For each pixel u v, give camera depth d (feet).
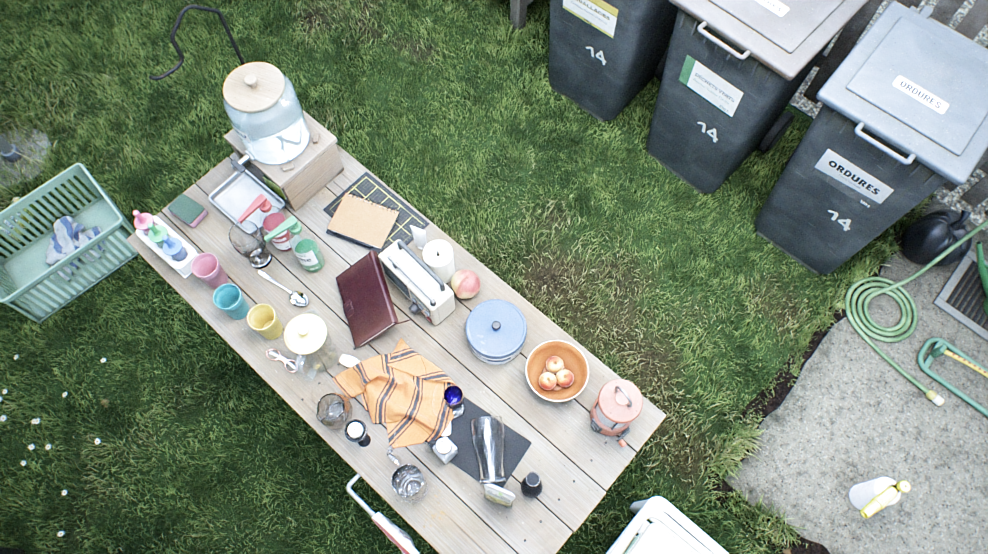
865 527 8.115
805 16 7.358
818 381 8.836
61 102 10.528
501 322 6.212
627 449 6.006
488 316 6.235
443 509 5.802
